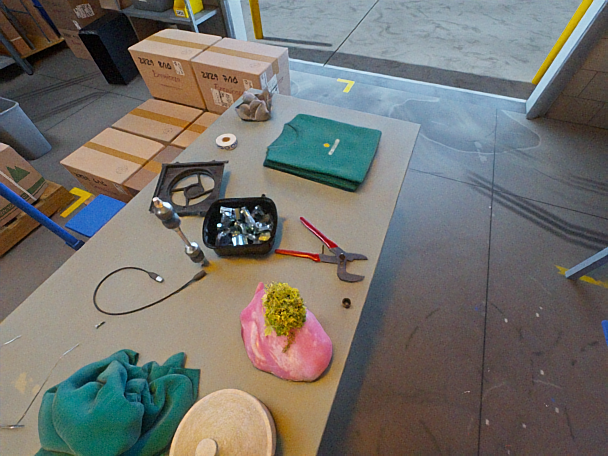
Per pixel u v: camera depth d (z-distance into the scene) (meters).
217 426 0.388
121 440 0.396
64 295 0.655
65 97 2.727
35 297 0.654
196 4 2.613
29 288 1.530
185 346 0.583
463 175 1.991
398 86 2.740
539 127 2.309
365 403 1.187
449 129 2.314
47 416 0.427
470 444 1.100
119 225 0.775
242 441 0.386
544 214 1.771
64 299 0.649
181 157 0.943
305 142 0.919
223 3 2.650
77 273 0.689
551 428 1.126
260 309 0.562
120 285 0.668
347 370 1.263
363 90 2.707
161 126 1.685
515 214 1.775
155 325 0.610
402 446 1.101
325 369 0.553
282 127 1.034
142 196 0.839
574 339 1.325
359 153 0.887
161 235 0.753
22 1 2.958
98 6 2.923
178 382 0.508
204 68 1.540
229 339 0.590
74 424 0.387
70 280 0.678
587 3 2.189
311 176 0.852
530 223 1.731
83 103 2.655
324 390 0.531
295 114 1.083
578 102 2.217
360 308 0.624
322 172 0.830
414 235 1.693
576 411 1.158
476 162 2.070
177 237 0.748
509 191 1.892
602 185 1.910
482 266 1.561
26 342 0.593
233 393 0.448
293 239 0.738
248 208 0.763
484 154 2.121
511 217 1.761
